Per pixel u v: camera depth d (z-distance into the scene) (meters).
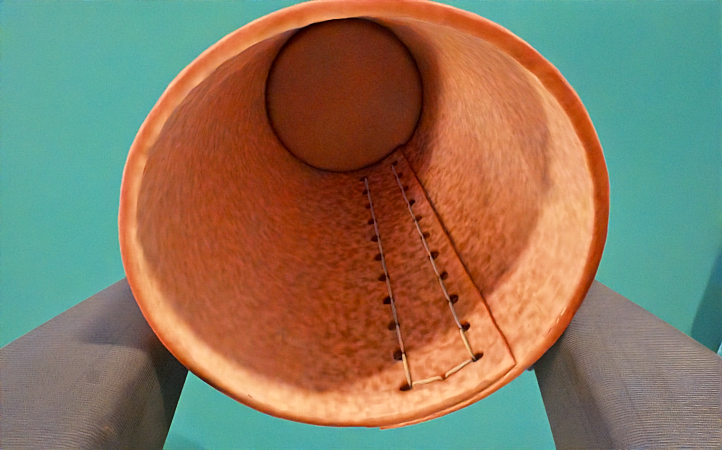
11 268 0.345
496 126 0.105
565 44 0.351
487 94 0.101
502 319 0.095
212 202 0.105
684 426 0.067
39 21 0.345
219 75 0.077
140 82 0.346
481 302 0.099
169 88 0.064
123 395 0.074
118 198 0.346
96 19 0.346
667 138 0.353
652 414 0.069
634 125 0.352
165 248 0.083
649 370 0.076
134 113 0.346
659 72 0.352
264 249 0.117
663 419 0.068
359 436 0.350
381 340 0.104
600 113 0.352
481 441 0.351
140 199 0.071
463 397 0.089
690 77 0.353
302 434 0.349
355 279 0.121
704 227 0.353
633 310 0.089
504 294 0.097
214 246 0.101
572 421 0.080
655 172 0.352
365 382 0.096
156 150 0.070
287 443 0.349
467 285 0.105
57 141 0.345
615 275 0.352
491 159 0.111
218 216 0.106
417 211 0.133
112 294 0.093
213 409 0.348
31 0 0.345
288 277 0.116
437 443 0.351
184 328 0.083
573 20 0.351
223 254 0.103
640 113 0.352
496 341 0.091
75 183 0.346
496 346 0.091
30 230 0.345
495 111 0.102
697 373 0.076
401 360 0.099
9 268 0.345
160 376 0.085
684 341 0.082
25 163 0.345
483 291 0.102
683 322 0.353
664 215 0.353
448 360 0.095
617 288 0.352
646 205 0.352
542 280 0.089
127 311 0.088
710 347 0.354
